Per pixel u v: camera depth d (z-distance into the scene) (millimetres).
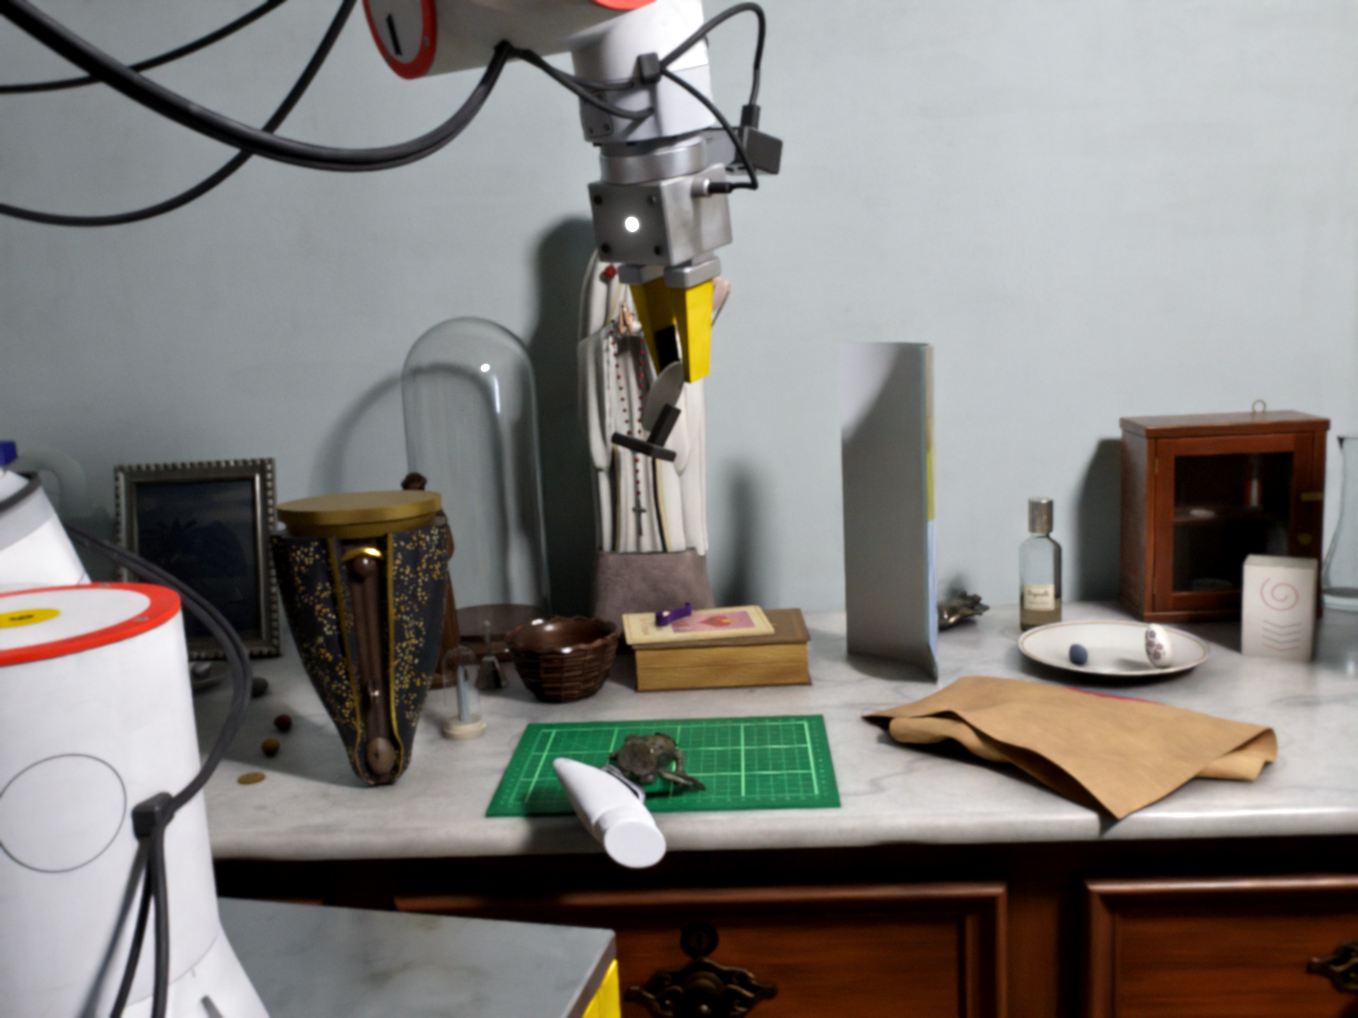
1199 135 1246
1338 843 844
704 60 718
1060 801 822
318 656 866
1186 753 849
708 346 794
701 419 1220
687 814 831
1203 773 839
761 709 1029
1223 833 800
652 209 728
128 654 454
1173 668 1025
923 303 1287
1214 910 854
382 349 1322
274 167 1294
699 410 1194
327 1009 582
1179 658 1069
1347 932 852
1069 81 1243
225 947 519
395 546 854
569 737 978
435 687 1123
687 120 713
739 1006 882
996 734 875
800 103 1259
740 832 814
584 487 1337
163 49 1279
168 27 1275
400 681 878
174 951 477
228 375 1334
